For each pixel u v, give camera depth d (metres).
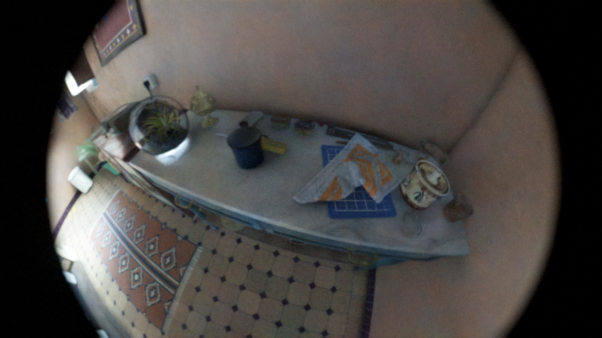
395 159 0.410
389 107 0.417
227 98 0.529
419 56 0.267
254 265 0.862
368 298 0.740
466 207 0.273
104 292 0.390
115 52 0.285
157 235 0.848
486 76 0.202
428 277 0.395
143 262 0.686
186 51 0.367
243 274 0.814
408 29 0.225
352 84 0.397
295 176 0.355
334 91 0.430
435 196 0.258
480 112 0.287
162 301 0.565
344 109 0.471
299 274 0.854
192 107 0.391
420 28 0.209
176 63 0.407
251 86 0.472
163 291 0.611
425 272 0.421
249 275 0.816
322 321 0.668
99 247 0.586
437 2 0.136
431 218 0.302
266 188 0.327
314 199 0.304
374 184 0.319
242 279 0.793
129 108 0.438
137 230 0.822
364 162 0.369
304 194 0.320
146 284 0.596
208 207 0.386
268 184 0.334
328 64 0.367
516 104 0.146
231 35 0.327
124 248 0.690
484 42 0.140
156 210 0.984
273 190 0.325
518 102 0.138
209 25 0.295
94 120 0.879
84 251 0.476
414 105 0.380
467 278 0.238
